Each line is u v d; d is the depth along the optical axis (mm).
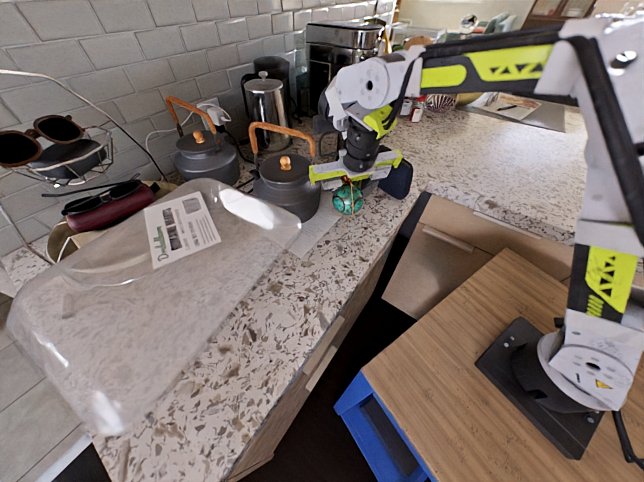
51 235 460
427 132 863
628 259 201
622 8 4044
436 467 308
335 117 361
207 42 600
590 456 315
